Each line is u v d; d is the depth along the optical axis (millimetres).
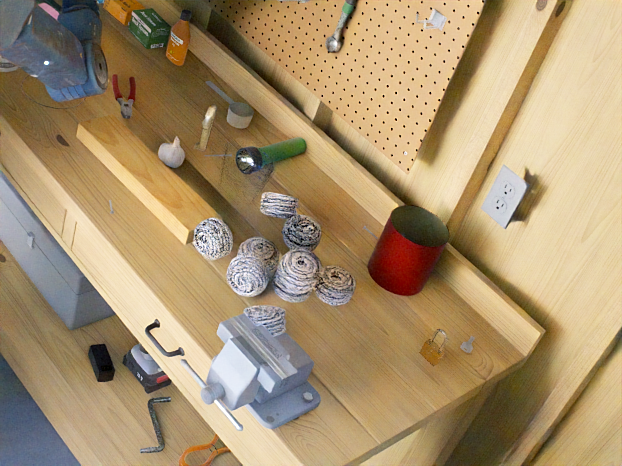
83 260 1970
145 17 2356
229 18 2282
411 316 1886
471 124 1953
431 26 1818
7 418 2462
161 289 1735
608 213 1773
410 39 1902
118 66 2260
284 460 1561
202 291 1763
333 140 2257
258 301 1788
